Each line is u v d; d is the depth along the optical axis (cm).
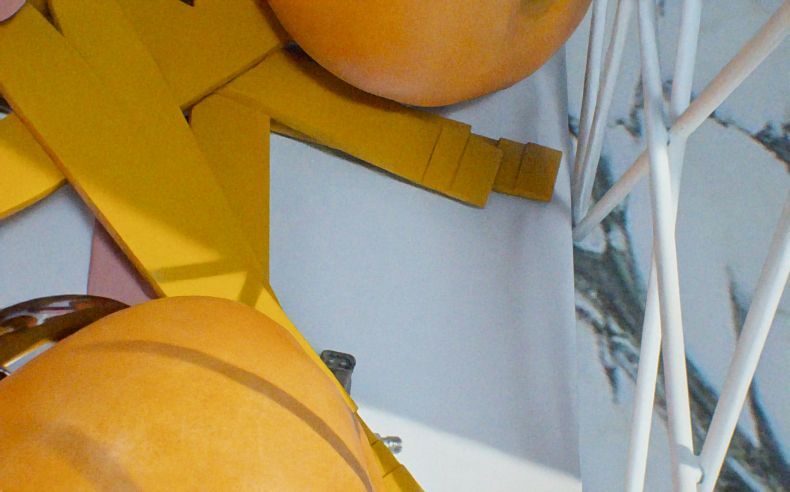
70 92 33.4
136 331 26.8
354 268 36.4
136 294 34.8
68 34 34.1
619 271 37.6
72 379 26.4
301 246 36.6
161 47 35.5
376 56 33.6
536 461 33.7
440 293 36.1
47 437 25.8
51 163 33.0
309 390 26.6
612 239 38.2
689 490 23.5
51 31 33.7
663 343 25.2
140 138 33.4
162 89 34.3
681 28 27.4
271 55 37.3
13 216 36.5
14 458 25.9
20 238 36.2
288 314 35.5
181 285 32.4
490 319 35.8
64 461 25.4
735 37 42.5
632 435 28.9
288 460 25.6
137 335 26.7
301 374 26.8
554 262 36.9
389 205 37.5
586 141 37.8
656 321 28.4
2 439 26.3
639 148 39.9
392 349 35.1
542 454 33.9
